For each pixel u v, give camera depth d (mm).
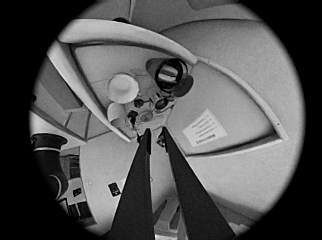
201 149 409
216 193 291
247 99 115
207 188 412
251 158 111
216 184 301
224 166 248
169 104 420
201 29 101
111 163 802
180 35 192
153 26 176
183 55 134
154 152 1316
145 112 315
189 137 499
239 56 76
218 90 211
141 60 118
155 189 777
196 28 110
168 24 144
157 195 694
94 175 470
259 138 87
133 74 142
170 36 241
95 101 110
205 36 116
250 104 109
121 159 951
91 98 92
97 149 805
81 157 493
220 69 143
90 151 688
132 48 78
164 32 246
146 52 104
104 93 124
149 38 64
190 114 420
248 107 118
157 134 1400
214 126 285
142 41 66
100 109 137
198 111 355
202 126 359
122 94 159
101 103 137
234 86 143
